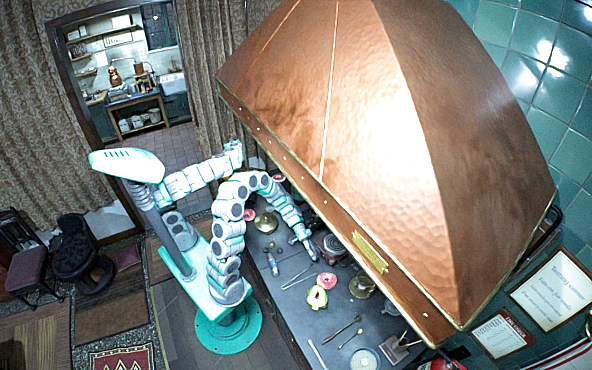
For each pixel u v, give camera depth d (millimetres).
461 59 389
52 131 1358
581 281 358
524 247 296
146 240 2282
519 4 348
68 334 1423
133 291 1841
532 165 382
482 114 352
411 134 292
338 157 388
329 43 420
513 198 319
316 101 438
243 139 2251
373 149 337
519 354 547
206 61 1652
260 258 1196
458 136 305
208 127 2088
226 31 1616
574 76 306
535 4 315
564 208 400
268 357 1538
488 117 358
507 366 591
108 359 1359
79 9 1056
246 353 1553
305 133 457
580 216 363
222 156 972
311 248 1177
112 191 1943
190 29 1534
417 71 317
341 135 386
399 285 303
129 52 3536
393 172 310
